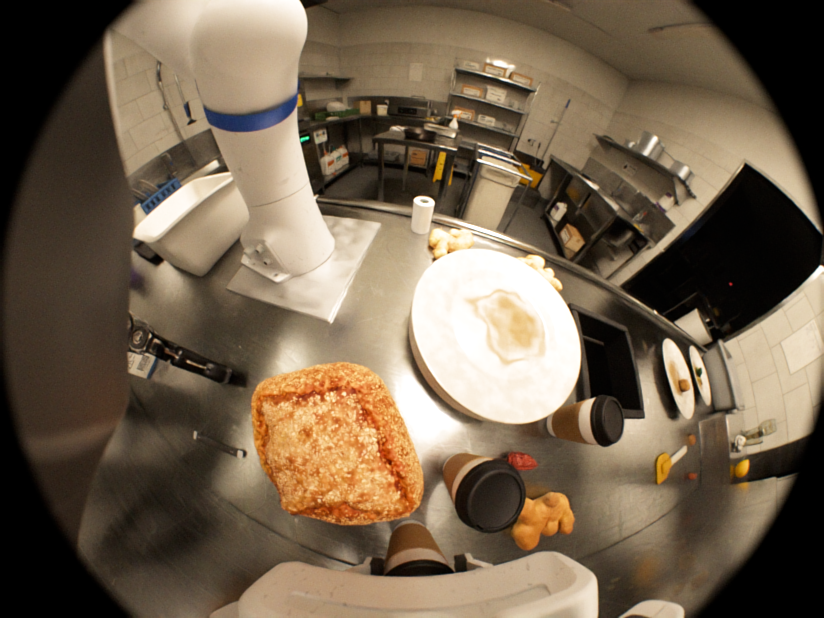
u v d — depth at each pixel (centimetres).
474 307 26.6
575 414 17.3
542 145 207.2
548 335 25.4
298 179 20.4
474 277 29.4
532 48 90.4
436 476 18.6
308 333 26.5
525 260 37.0
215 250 30.0
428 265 36.0
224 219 29.4
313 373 17.8
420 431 21.5
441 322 23.9
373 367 25.2
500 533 14.3
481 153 125.3
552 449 20.5
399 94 196.5
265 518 12.4
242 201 32.3
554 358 22.8
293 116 13.6
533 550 12.2
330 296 29.3
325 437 13.1
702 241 123.1
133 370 13.0
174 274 28.7
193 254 24.6
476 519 9.2
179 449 13.1
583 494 16.1
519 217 233.6
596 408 14.7
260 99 8.4
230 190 27.6
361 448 13.5
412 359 26.4
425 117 191.3
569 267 41.3
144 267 28.5
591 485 16.7
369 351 26.3
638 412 21.9
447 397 20.0
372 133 262.2
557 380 20.6
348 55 140.3
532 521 12.7
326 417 13.9
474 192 124.5
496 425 22.4
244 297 28.2
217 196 25.1
